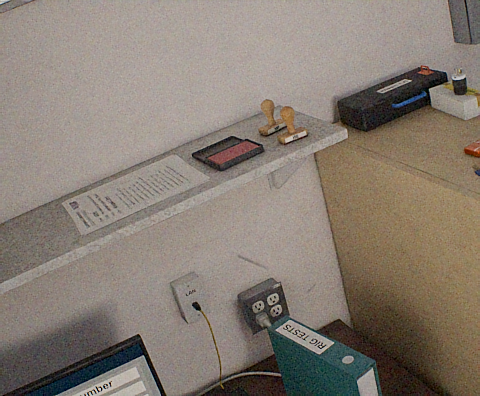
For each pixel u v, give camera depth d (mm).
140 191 1387
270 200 1739
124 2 1422
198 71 1548
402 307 1649
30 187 1447
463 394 1535
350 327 2000
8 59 1345
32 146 1423
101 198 1409
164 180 1408
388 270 1639
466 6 1762
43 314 1546
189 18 1499
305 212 1800
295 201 1775
